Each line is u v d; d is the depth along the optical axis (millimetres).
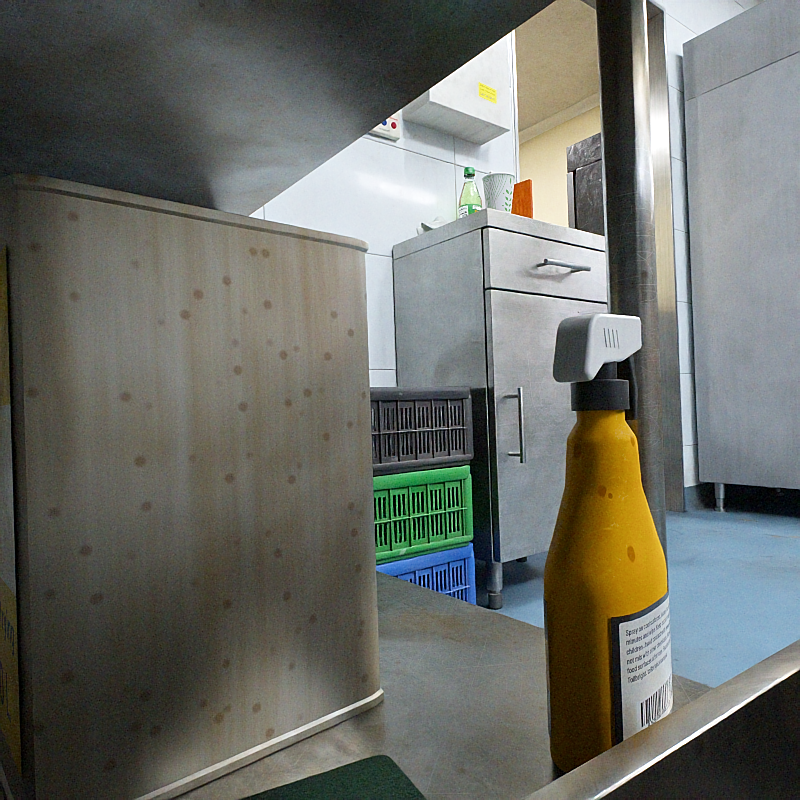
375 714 426
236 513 372
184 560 350
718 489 2434
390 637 568
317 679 407
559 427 1426
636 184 457
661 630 360
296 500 401
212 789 347
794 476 2185
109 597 323
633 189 457
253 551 379
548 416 1403
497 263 1313
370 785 295
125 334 332
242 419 377
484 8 588
